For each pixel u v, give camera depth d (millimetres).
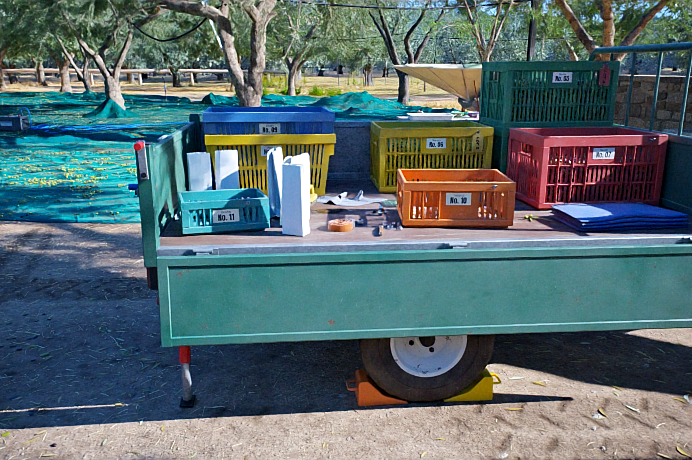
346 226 2244
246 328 2069
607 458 2007
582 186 2592
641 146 2582
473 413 2252
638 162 2597
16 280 3617
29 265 3870
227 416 2227
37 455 2011
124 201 5667
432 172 2540
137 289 3475
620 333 2937
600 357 2693
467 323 2143
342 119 14414
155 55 30974
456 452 2026
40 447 2053
